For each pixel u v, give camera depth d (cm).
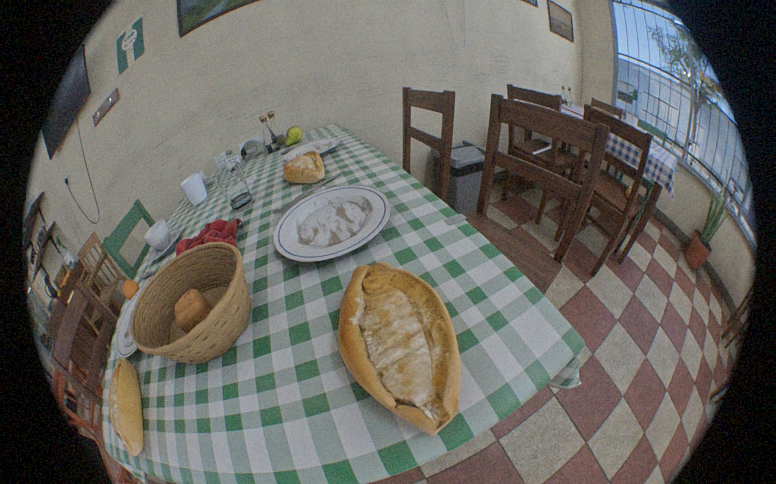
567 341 16.5
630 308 75.0
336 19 72.9
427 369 14.1
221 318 17.9
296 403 16.4
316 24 71.4
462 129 139.4
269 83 82.4
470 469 50.5
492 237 71.0
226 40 57.4
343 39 81.6
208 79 65.7
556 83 136.7
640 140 44.8
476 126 141.5
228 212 47.4
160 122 63.1
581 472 31.8
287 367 19.2
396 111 117.3
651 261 88.9
